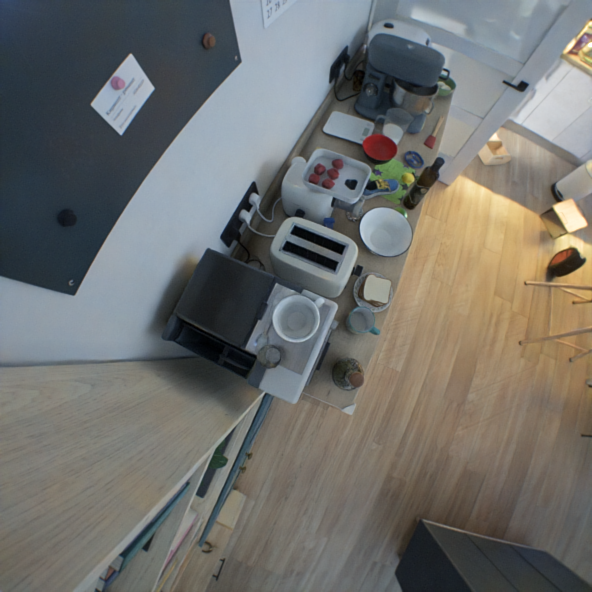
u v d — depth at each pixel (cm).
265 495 148.9
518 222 198.2
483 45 101.2
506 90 114.7
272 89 62.3
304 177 73.3
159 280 54.0
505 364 169.5
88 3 16.9
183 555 56.4
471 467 152.4
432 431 159.2
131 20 21.9
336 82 102.5
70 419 23.1
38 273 25.7
